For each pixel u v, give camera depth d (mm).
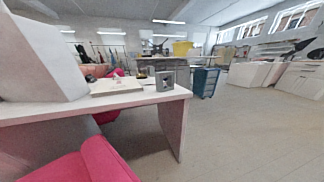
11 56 232
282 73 2105
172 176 594
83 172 309
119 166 227
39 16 4890
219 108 1382
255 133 910
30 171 338
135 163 676
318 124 1003
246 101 1576
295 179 562
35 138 375
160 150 768
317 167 619
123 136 922
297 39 4270
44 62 239
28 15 4773
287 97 1681
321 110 1255
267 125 1011
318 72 1506
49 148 420
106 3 4320
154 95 337
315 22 3965
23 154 329
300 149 741
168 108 614
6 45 219
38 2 3994
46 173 304
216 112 1282
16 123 232
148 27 6494
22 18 204
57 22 5171
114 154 258
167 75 345
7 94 300
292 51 2211
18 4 4199
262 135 884
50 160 413
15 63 242
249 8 5146
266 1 4543
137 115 1268
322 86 1457
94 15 5400
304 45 3540
